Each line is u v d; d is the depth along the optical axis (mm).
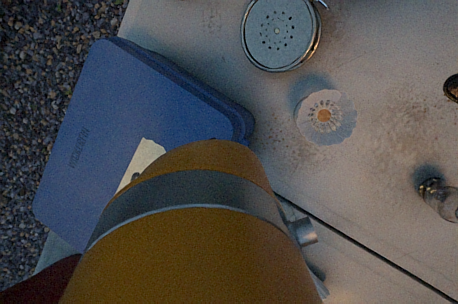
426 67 358
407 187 387
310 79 396
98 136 348
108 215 86
